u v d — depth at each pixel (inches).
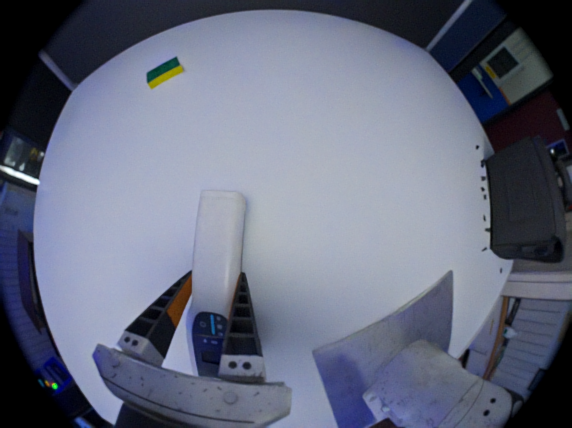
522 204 6.31
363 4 11.16
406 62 13.70
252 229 7.83
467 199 10.71
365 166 9.18
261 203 8.07
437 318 8.00
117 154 7.26
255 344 3.31
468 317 8.97
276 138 8.71
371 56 12.16
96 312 5.36
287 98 9.30
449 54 17.88
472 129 14.11
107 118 7.40
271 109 9.00
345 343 7.09
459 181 10.81
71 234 5.72
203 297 4.94
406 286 8.43
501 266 11.15
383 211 8.90
